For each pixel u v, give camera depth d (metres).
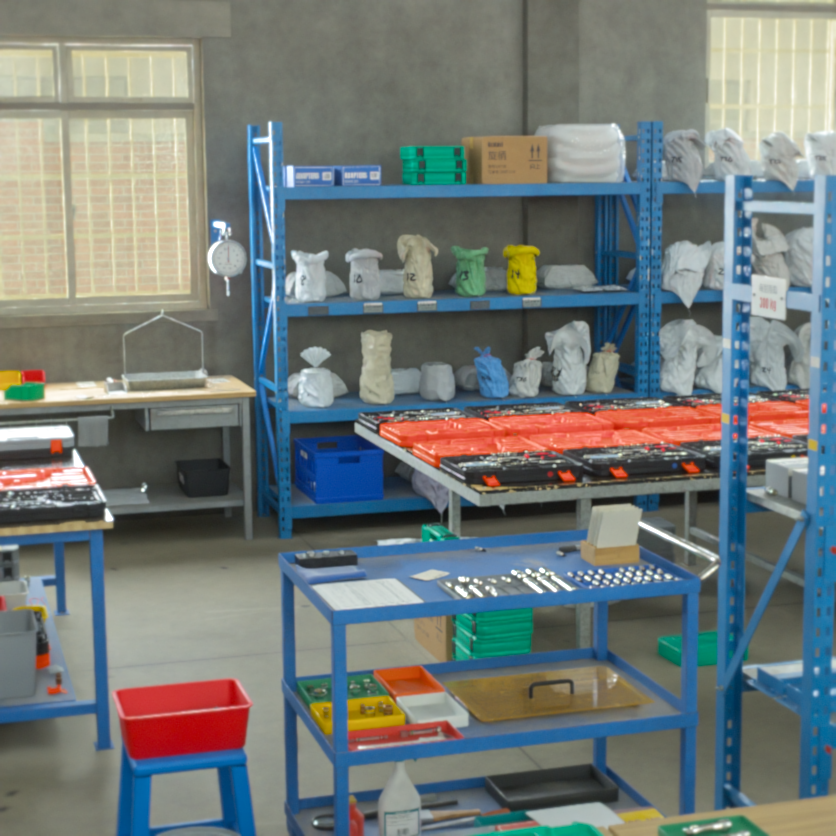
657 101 9.187
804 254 8.767
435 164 8.236
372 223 8.817
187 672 6.034
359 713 4.030
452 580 3.959
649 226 8.523
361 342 8.894
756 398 7.344
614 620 6.666
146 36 8.343
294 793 4.249
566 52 8.909
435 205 8.903
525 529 8.355
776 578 4.125
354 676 4.241
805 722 4.039
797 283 8.855
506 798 4.248
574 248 9.084
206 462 8.534
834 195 3.829
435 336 9.009
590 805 4.127
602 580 3.947
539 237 9.016
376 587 3.925
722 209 9.395
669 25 9.143
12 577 6.506
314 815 4.250
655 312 8.598
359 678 4.246
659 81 9.173
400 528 8.404
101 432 7.817
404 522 8.549
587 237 9.182
